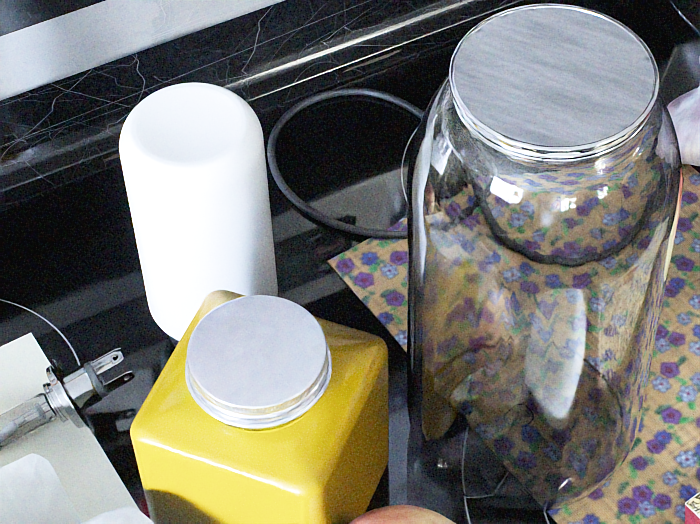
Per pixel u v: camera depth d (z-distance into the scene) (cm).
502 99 71.6
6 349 97.5
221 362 79.8
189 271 88.4
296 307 81.7
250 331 80.9
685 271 99.6
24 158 105.7
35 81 97.3
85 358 96.9
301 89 110.0
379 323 98.0
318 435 80.0
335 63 111.2
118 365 96.6
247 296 82.2
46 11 95.1
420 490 90.8
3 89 96.7
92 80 104.9
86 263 101.4
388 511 81.8
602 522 89.1
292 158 106.4
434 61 111.5
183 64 107.3
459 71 72.7
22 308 99.4
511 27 74.4
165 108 86.1
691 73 110.2
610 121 70.6
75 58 97.6
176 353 83.6
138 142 84.4
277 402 78.2
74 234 102.9
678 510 89.4
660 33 112.6
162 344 97.4
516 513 89.7
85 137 106.8
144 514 90.3
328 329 84.0
